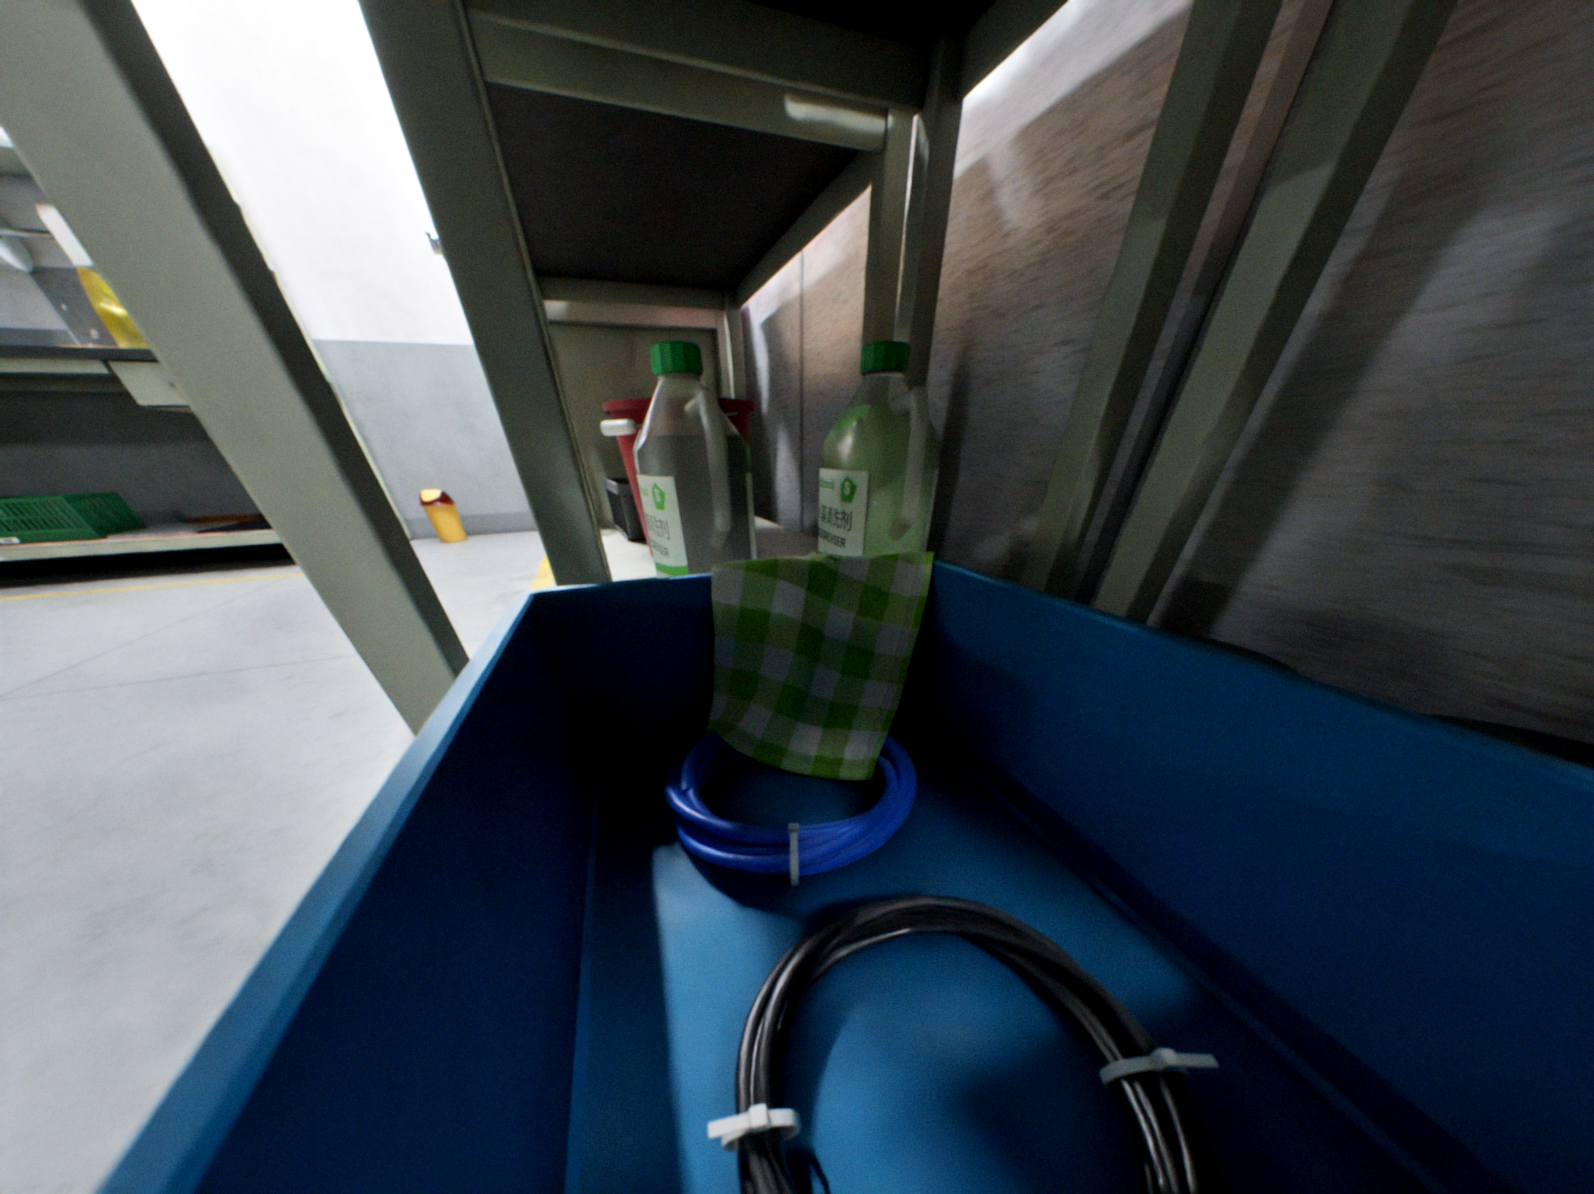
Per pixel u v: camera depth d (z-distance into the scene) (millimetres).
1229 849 156
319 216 2095
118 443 2269
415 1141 76
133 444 2287
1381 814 120
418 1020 83
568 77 461
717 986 176
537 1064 126
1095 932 191
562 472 296
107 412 2204
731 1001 171
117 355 1694
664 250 946
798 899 209
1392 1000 125
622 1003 171
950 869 221
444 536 2729
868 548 511
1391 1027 127
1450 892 111
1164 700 167
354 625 229
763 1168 116
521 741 169
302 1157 57
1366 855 124
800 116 530
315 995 64
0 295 1937
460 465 2762
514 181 695
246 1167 51
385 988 77
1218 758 154
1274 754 139
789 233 866
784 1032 151
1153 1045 136
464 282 236
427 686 257
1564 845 95
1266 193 293
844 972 179
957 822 249
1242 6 280
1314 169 273
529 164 655
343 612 224
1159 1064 129
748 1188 120
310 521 201
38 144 134
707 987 175
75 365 1692
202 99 1845
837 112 538
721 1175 130
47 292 1970
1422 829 114
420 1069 81
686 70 483
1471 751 104
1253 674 140
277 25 1811
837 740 285
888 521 496
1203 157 319
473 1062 97
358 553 213
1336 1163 129
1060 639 204
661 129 591
